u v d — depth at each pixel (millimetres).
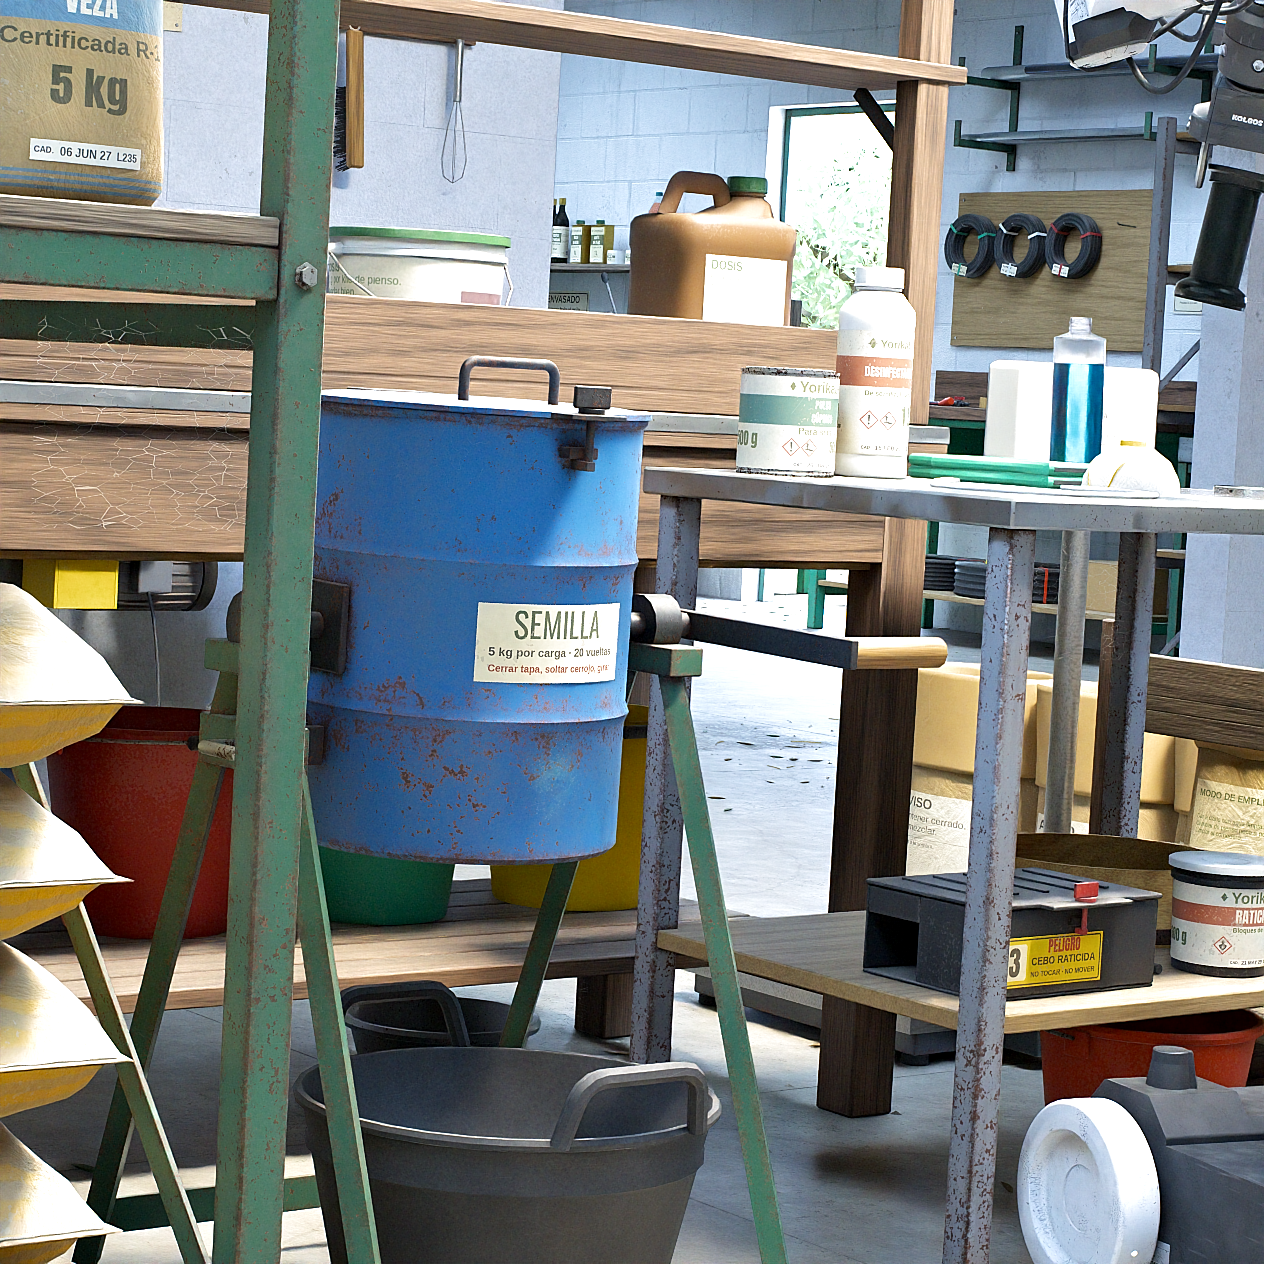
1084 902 3388
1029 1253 3336
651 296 3880
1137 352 12109
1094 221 12238
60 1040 2544
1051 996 3395
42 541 3303
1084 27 3156
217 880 3801
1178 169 11942
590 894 4141
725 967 3065
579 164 14892
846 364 3688
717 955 3068
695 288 3845
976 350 12801
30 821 2541
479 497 2866
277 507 2458
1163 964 3634
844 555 3951
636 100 14551
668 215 3860
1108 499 3352
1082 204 12305
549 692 2908
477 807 2894
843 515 3944
